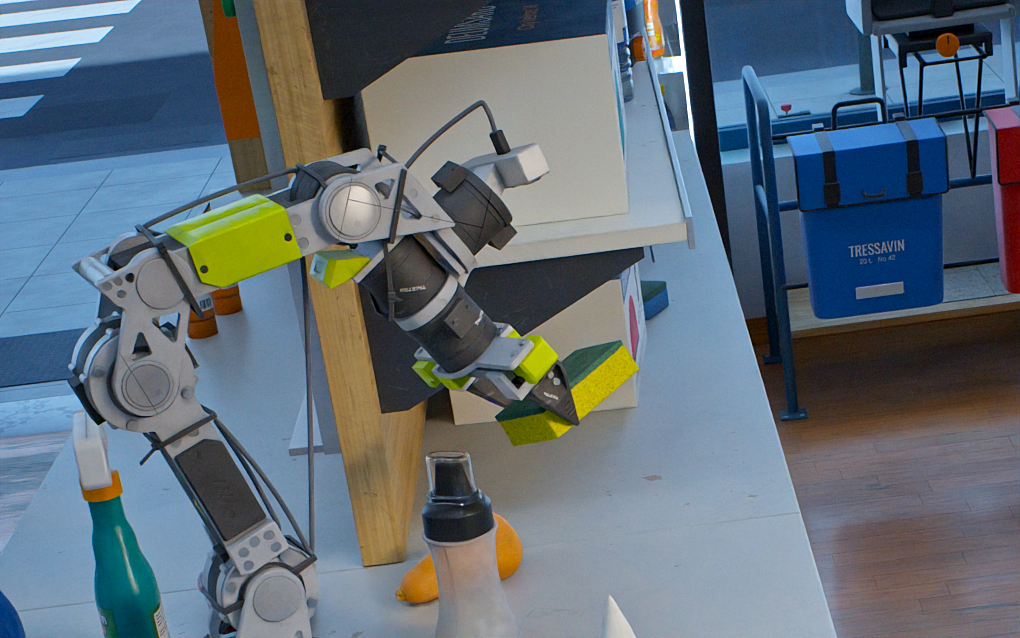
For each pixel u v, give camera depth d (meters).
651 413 2.440
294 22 1.921
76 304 6.624
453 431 2.462
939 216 4.695
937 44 4.757
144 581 1.917
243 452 1.691
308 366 1.729
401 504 2.162
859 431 4.881
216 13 2.973
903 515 4.416
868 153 4.604
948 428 4.832
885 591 4.095
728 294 2.820
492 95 2.015
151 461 2.486
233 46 2.991
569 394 1.772
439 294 1.728
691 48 4.653
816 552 4.298
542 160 1.760
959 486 4.520
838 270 4.730
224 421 2.586
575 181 2.048
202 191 7.832
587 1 2.164
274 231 1.649
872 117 5.448
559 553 2.105
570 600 2.001
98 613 1.934
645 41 2.830
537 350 1.720
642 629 1.926
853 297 4.761
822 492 4.578
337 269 1.693
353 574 2.117
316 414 2.182
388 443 2.120
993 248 5.464
